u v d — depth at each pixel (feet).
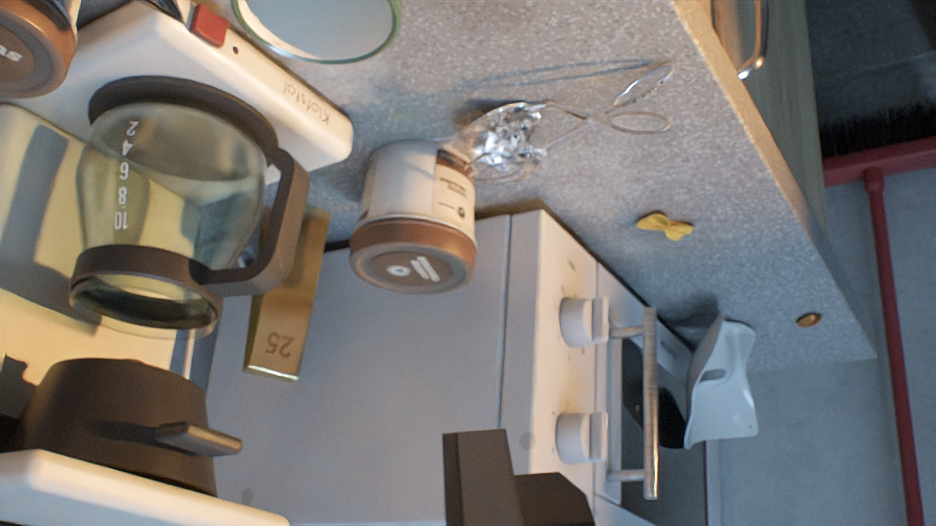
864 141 5.278
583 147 2.368
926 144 5.032
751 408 3.408
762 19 2.614
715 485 3.476
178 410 1.805
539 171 2.490
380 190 2.353
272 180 2.376
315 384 2.747
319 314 2.850
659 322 3.231
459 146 2.408
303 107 2.139
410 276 2.429
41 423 1.711
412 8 1.936
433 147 2.383
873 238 5.314
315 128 2.170
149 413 1.754
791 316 3.242
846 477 4.893
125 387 1.762
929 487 4.667
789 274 2.941
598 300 2.557
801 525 4.917
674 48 1.988
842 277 3.118
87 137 2.245
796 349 3.523
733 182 2.465
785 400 5.220
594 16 1.916
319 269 2.735
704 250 2.836
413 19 1.968
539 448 2.322
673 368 3.279
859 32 5.778
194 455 1.794
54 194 2.157
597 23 1.935
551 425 2.399
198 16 1.891
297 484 2.634
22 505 1.662
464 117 2.286
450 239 2.286
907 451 4.554
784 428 5.162
